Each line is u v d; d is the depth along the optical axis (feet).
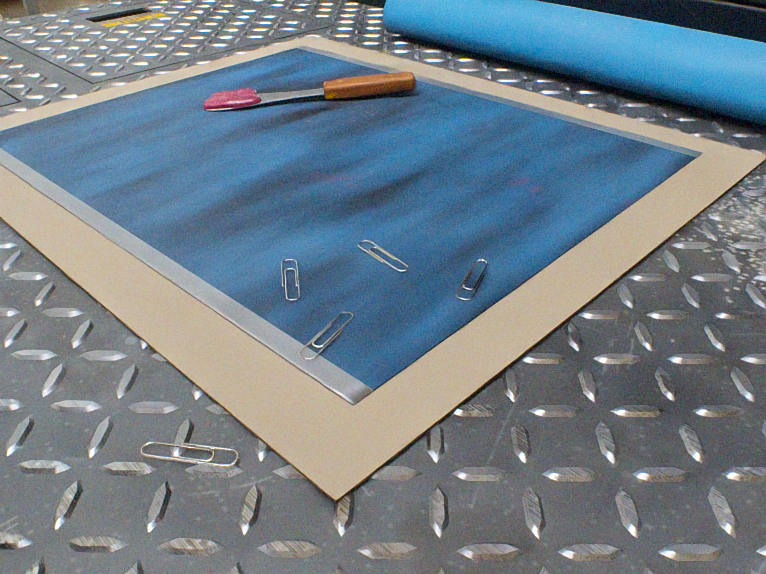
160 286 1.429
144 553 0.917
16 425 1.117
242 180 1.834
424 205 1.700
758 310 1.350
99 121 2.224
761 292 1.401
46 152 2.020
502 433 1.091
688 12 2.540
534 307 1.349
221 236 1.588
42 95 2.493
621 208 1.674
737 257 1.514
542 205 1.692
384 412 1.117
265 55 2.840
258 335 1.280
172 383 1.199
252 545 0.927
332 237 1.576
